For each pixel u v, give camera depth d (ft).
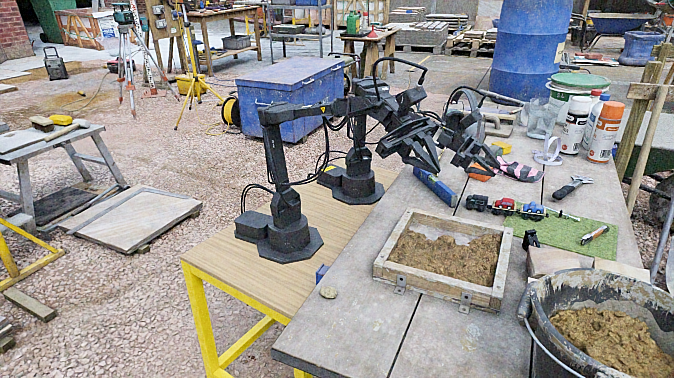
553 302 2.326
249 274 3.987
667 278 6.548
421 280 3.010
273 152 3.935
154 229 8.082
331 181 5.482
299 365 2.610
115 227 8.171
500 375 2.449
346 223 4.749
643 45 20.275
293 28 20.927
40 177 10.768
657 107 6.195
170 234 8.391
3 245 6.872
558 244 3.546
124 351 5.869
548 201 4.207
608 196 4.281
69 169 11.196
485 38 23.183
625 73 19.655
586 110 4.885
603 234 3.668
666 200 7.992
